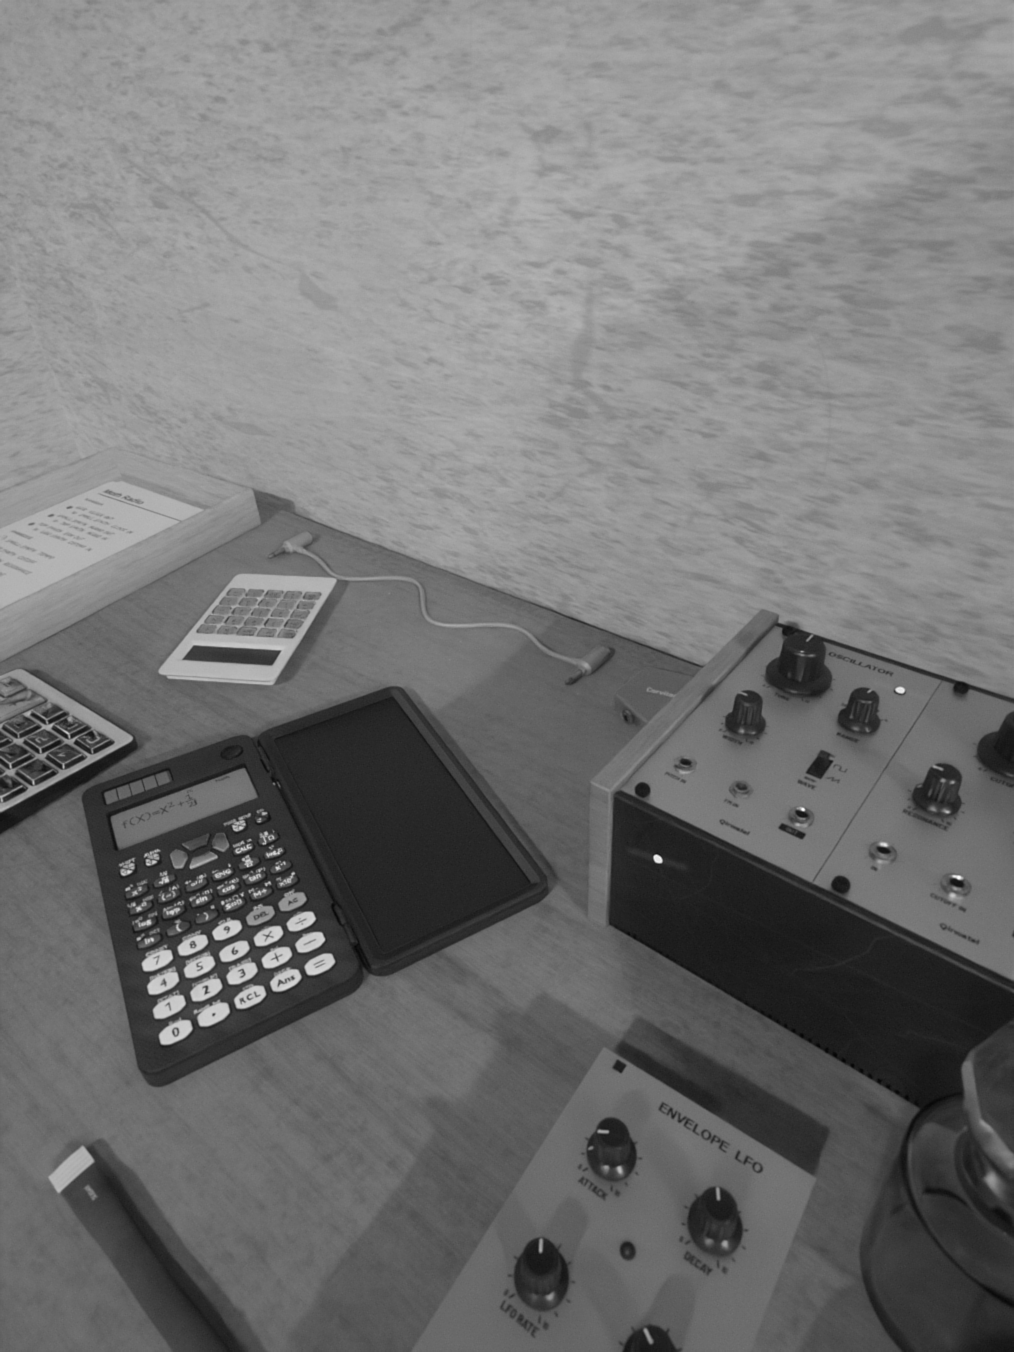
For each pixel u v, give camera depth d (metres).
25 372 0.836
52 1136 0.298
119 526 0.654
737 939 0.304
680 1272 0.238
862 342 0.369
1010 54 0.297
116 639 0.544
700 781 0.311
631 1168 0.256
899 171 0.332
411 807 0.406
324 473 0.653
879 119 0.328
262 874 0.370
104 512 0.675
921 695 0.344
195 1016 0.319
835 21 0.322
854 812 0.296
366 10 0.439
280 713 0.476
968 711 0.335
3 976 0.349
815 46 0.329
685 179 0.382
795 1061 0.305
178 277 0.646
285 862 0.375
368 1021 0.325
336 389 0.597
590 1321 0.230
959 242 0.331
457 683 0.491
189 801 0.412
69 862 0.396
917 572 0.403
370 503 0.636
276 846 0.384
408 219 0.486
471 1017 0.324
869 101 0.327
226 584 0.593
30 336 0.828
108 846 0.389
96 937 0.362
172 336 0.689
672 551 0.485
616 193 0.404
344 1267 0.262
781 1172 0.256
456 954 0.346
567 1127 0.269
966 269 0.333
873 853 0.279
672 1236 0.244
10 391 0.831
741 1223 0.244
